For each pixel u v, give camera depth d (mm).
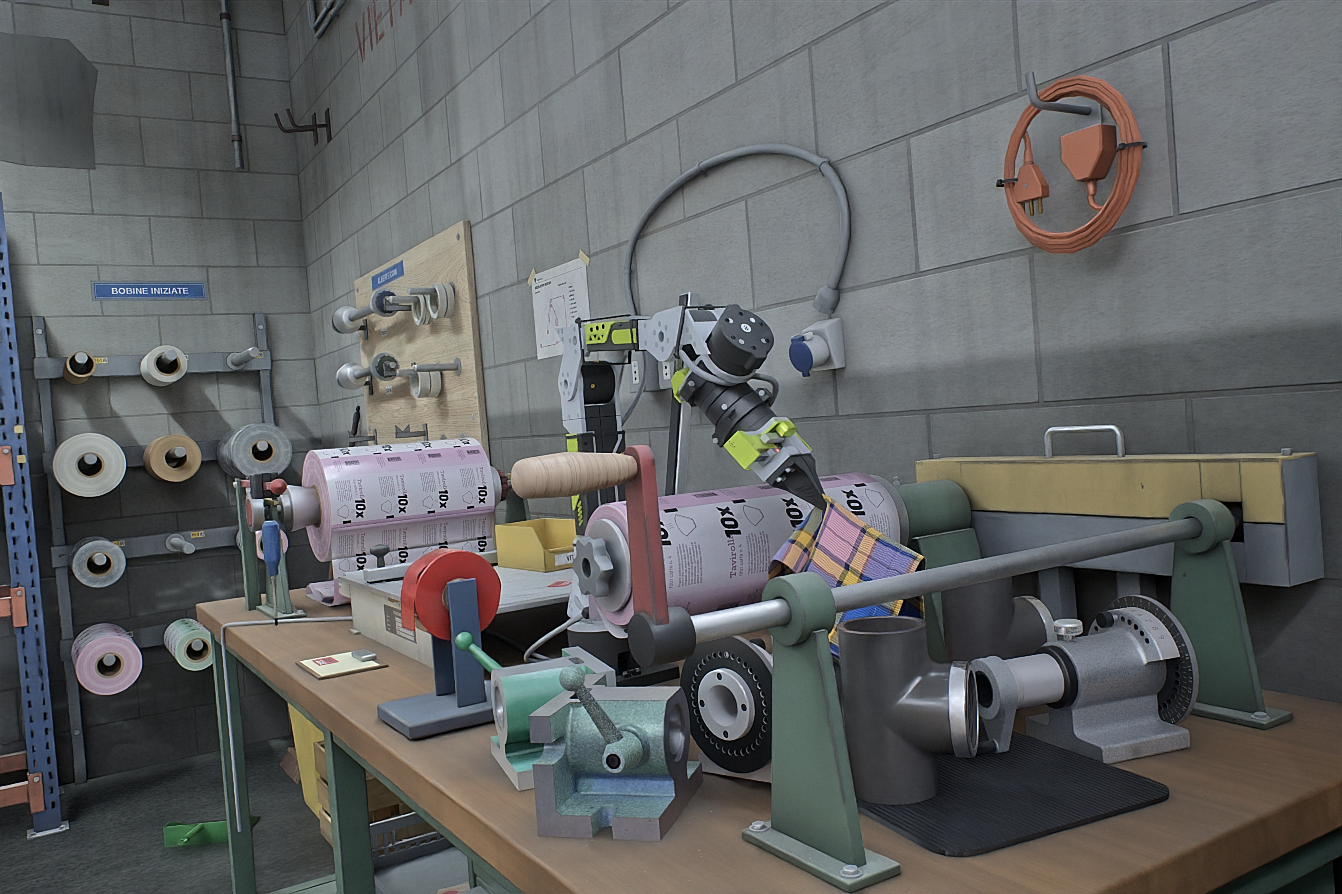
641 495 722
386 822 2575
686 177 1998
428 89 3166
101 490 3850
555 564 1770
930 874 762
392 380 3618
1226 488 1087
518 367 2773
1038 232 1286
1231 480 1082
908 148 1534
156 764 4255
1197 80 1163
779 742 828
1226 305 1156
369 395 3865
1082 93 1227
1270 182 1106
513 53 2642
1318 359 1080
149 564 4255
